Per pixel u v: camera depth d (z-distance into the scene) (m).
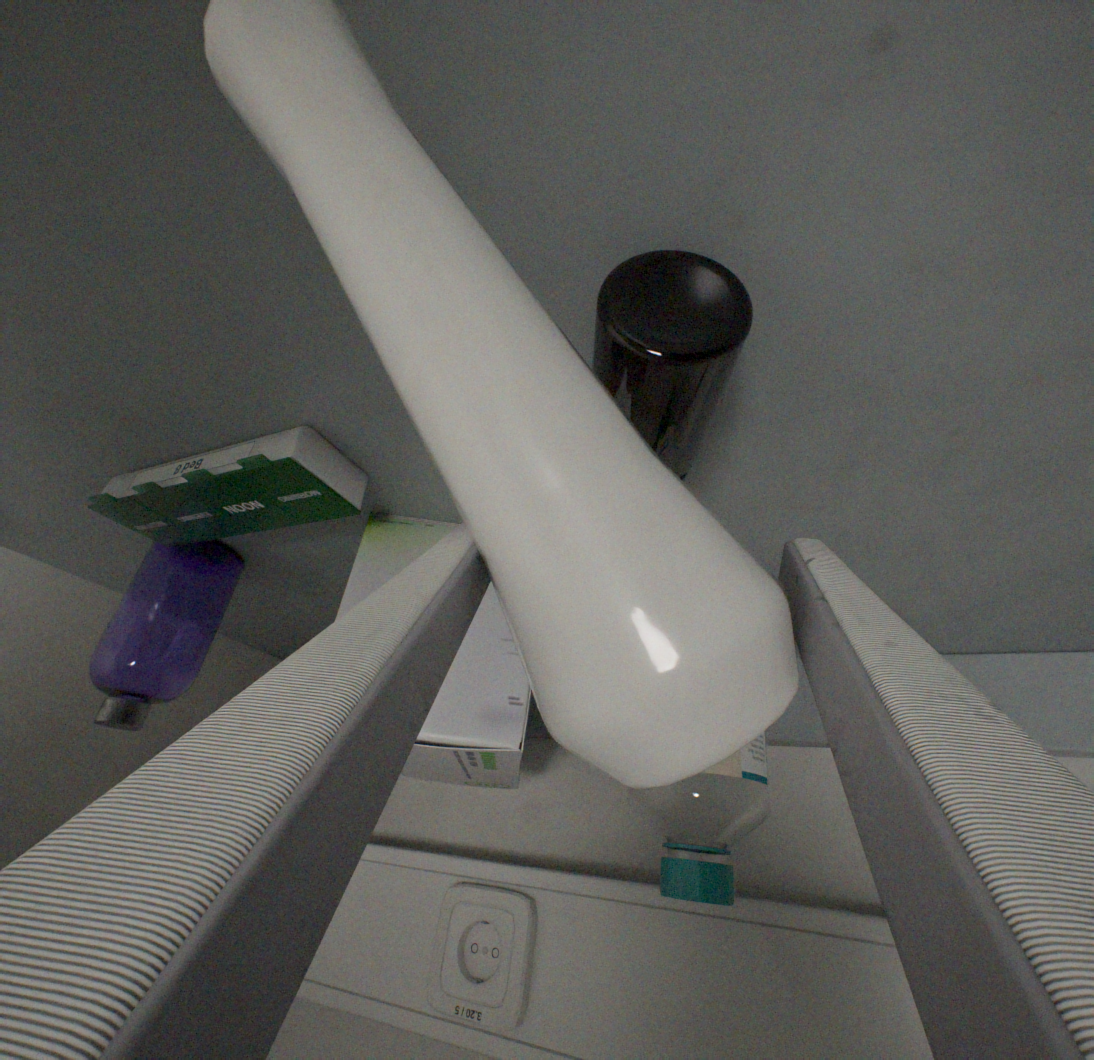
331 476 0.292
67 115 0.168
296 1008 0.539
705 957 0.388
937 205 0.162
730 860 0.454
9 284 0.228
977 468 0.256
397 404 0.264
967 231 0.168
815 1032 0.348
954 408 0.227
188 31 0.147
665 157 0.160
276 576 0.467
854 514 0.298
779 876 0.436
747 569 0.063
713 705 0.057
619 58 0.141
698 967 0.387
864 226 0.170
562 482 0.063
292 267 0.205
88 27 0.149
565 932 0.430
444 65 0.146
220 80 0.086
